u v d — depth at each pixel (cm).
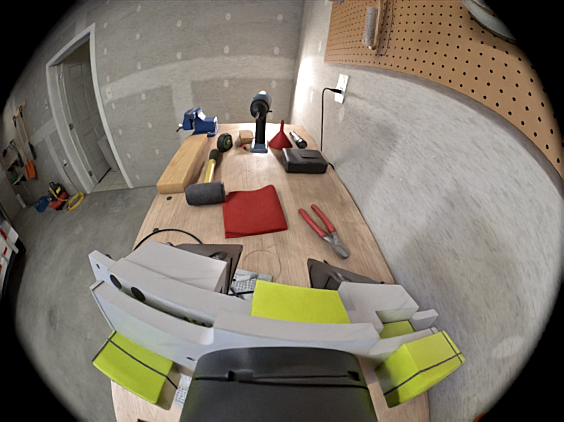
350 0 26.8
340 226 42.9
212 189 40.5
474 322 11.8
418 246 29.0
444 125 19.9
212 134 74.9
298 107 113.0
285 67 113.3
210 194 40.4
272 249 36.5
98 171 169.3
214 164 54.1
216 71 107.6
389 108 33.7
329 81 62.4
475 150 14.7
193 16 66.2
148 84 98.6
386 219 39.8
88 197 150.4
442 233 23.0
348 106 52.2
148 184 174.8
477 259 14.8
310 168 56.6
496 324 7.1
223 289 7.5
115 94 91.6
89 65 82.0
